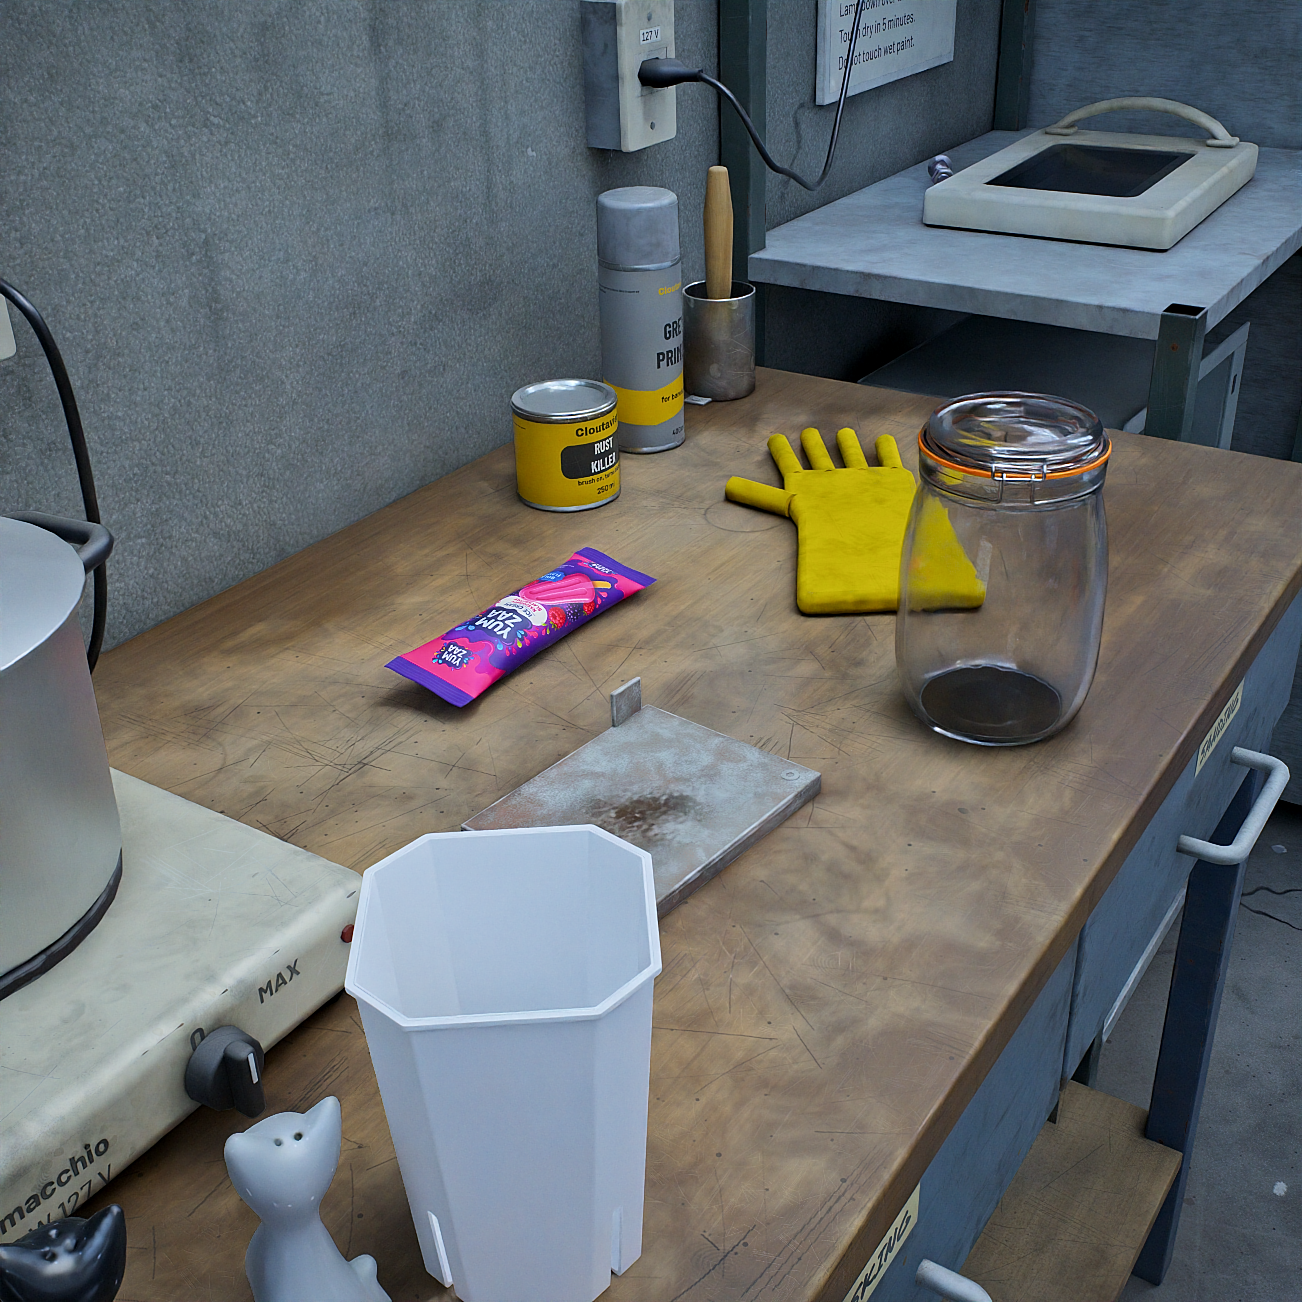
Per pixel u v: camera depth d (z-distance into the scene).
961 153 1.861
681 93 1.385
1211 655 0.946
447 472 1.241
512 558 1.095
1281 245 1.467
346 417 1.129
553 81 1.232
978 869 0.767
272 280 1.038
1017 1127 0.796
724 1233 0.578
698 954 0.717
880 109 1.715
